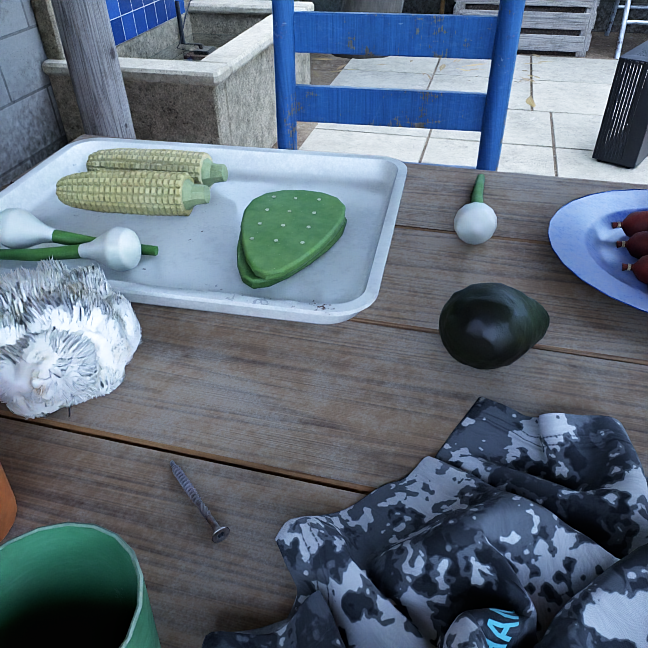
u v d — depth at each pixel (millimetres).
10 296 409
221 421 426
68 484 385
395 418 425
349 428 418
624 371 458
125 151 696
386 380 455
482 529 306
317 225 593
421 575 306
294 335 500
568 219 612
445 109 973
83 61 1722
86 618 278
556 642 266
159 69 2088
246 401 441
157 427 422
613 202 640
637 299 503
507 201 682
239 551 346
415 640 291
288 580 332
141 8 2673
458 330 431
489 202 681
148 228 642
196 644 306
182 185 633
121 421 427
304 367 469
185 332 506
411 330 502
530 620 277
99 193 644
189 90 2126
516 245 606
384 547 338
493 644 272
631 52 2356
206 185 644
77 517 366
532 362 468
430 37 921
